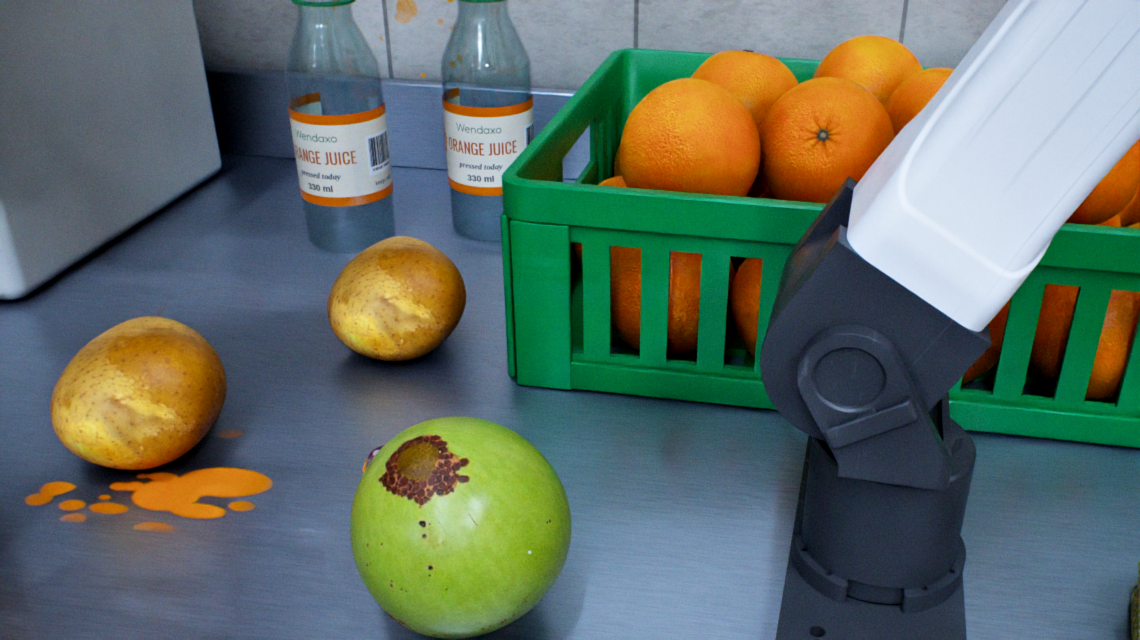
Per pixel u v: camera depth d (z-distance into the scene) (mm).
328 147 681
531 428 537
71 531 456
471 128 704
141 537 453
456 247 736
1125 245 484
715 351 548
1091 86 315
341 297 567
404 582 361
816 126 554
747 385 550
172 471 496
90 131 686
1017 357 523
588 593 430
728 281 528
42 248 652
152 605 417
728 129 544
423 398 559
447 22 834
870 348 351
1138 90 313
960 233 339
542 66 840
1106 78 314
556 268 535
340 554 447
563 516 387
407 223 772
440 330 573
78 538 452
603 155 734
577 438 530
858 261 346
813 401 364
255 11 851
